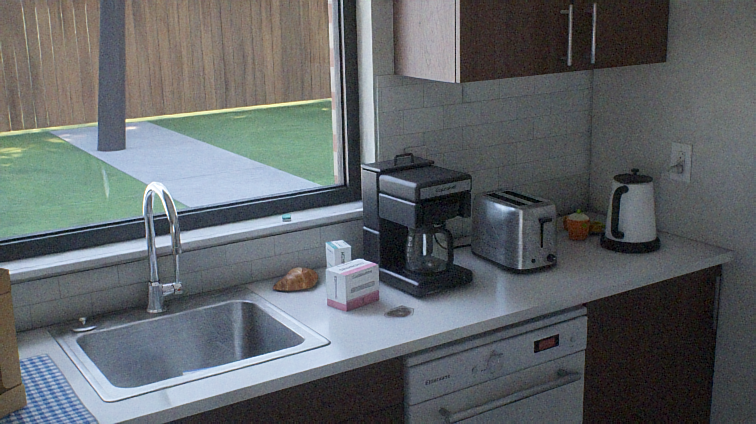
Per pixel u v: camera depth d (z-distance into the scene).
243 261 2.553
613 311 2.581
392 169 2.481
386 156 2.745
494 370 2.319
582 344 2.514
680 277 2.716
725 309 2.837
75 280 2.304
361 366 2.082
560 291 2.454
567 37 2.612
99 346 2.253
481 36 2.443
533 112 3.031
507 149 3.002
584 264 2.673
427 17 2.510
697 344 2.829
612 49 2.720
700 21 2.750
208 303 2.417
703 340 2.842
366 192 2.527
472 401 2.335
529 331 2.408
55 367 2.041
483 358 2.320
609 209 2.812
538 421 2.486
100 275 2.337
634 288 2.550
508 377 2.388
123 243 2.425
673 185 2.934
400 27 2.627
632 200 2.745
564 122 3.117
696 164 2.845
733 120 2.706
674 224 2.955
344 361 2.053
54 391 1.922
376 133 2.720
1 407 1.805
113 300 2.370
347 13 2.678
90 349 2.240
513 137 3.005
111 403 1.864
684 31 2.805
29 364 2.060
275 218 2.641
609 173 3.162
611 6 2.682
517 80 2.965
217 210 2.578
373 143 2.727
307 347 2.113
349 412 2.141
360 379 2.139
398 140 2.757
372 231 2.536
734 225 2.761
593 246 2.845
